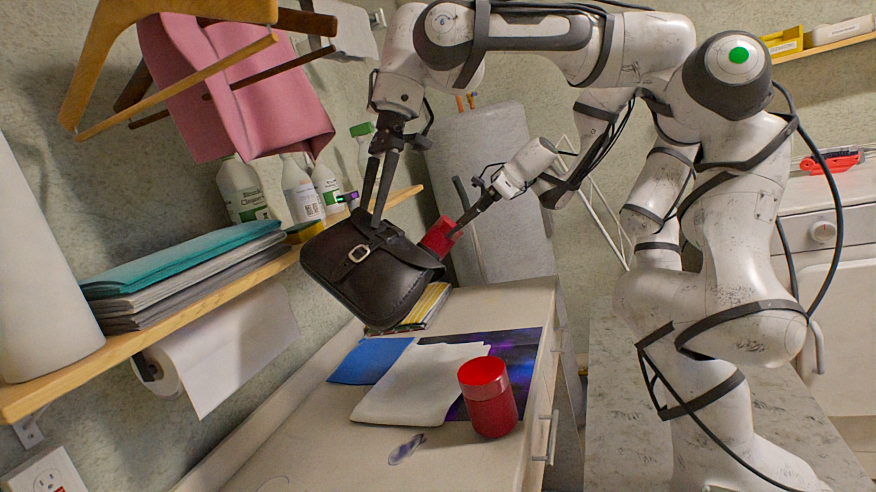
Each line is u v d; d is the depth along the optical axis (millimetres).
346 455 872
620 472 818
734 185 604
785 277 1341
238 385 782
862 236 1243
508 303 1368
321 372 1206
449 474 750
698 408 628
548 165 1217
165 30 632
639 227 1119
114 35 600
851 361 1314
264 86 746
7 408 439
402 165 1978
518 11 639
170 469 827
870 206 1215
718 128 632
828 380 1351
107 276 621
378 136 773
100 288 587
